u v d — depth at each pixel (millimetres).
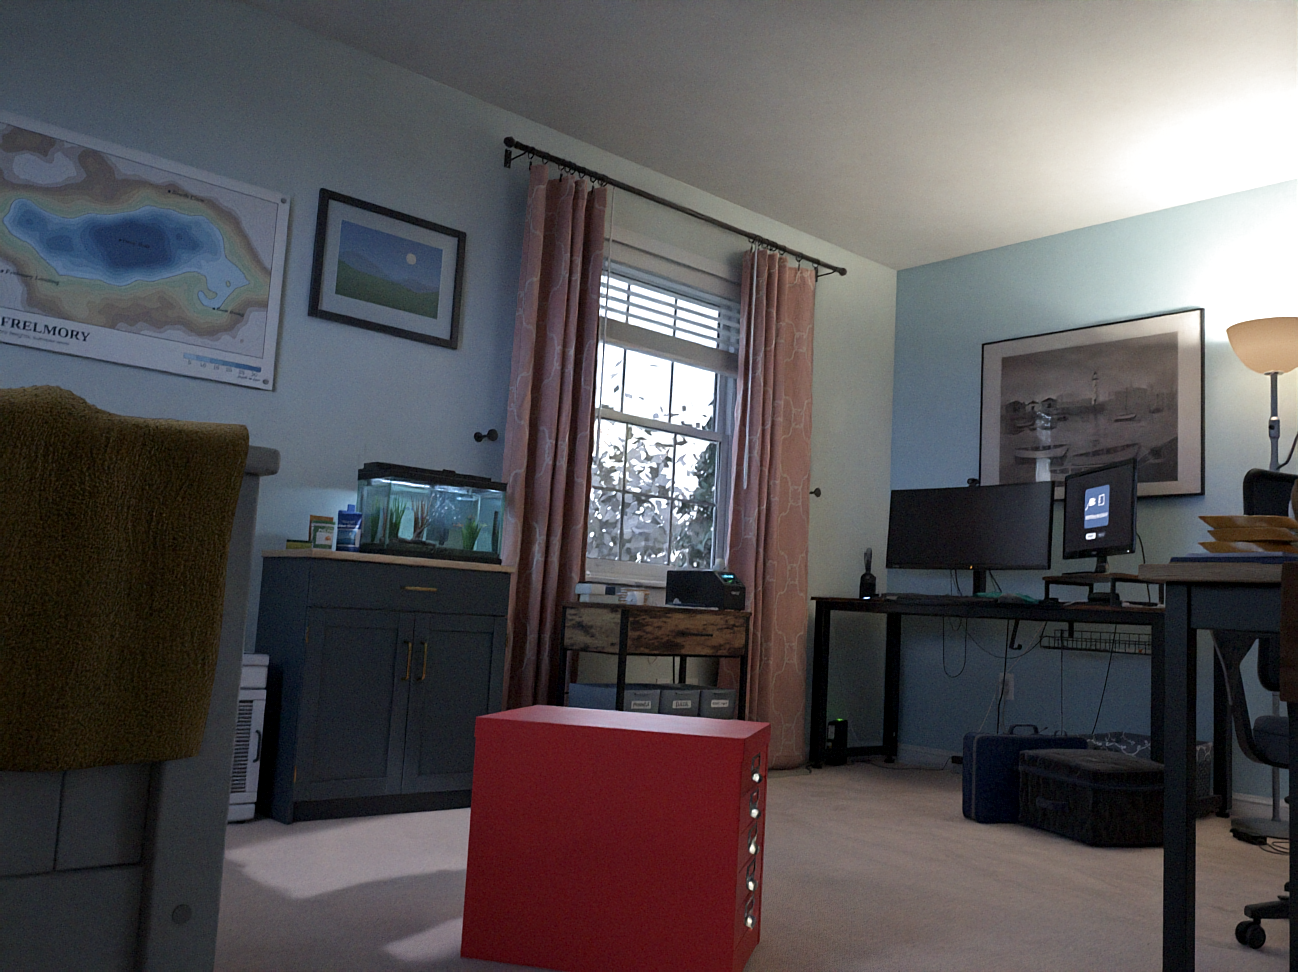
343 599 3155
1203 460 4379
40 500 770
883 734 5230
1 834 778
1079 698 4666
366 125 3681
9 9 2979
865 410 5419
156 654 816
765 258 4737
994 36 3372
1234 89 3606
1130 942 2322
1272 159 4107
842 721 5072
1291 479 2675
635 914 1918
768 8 3290
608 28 3454
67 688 771
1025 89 3690
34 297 2968
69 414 787
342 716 3144
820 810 3767
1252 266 4343
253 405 3382
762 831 2187
